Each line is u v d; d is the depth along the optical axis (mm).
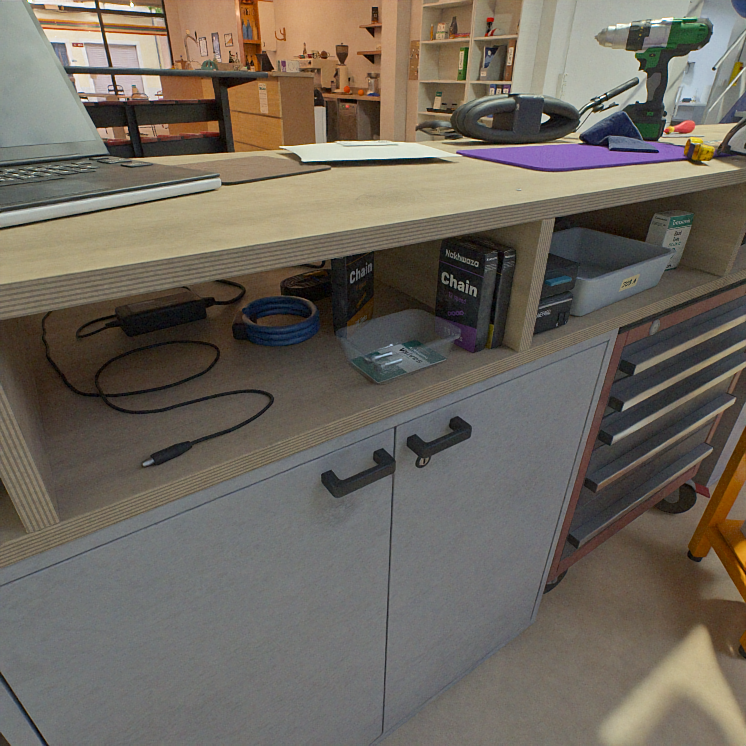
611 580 1301
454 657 961
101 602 441
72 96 627
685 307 900
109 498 405
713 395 1230
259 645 597
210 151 2097
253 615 567
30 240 374
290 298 695
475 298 597
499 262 586
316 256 409
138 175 523
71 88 628
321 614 643
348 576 641
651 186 643
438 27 5226
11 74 582
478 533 795
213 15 11412
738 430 1446
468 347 632
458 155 765
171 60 13580
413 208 488
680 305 885
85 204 440
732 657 1130
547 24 4424
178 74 1657
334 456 530
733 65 6265
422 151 763
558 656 1126
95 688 480
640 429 1049
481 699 1045
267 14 9118
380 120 6469
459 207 496
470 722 1007
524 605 1058
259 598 560
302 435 485
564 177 664
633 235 1014
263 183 591
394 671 837
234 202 499
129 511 412
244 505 488
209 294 788
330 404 527
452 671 986
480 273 579
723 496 1229
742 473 1190
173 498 431
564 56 4603
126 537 427
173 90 8345
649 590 1277
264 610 574
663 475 1240
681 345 913
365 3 7067
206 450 459
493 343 635
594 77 4978
